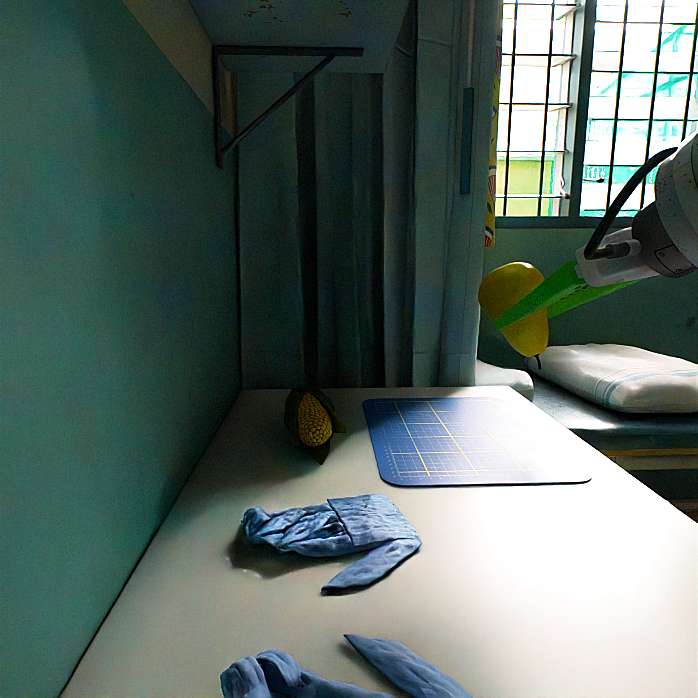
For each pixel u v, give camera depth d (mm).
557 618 321
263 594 344
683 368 1226
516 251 1665
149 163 423
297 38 638
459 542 405
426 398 793
